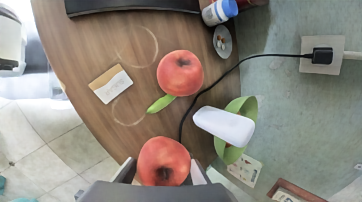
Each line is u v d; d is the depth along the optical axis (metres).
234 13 0.160
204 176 0.087
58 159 0.557
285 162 0.322
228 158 0.307
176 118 0.216
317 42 0.129
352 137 0.123
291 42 0.188
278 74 0.248
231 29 0.271
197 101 0.243
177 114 0.215
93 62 0.113
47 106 0.486
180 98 0.211
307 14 0.133
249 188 0.601
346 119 0.133
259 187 0.509
